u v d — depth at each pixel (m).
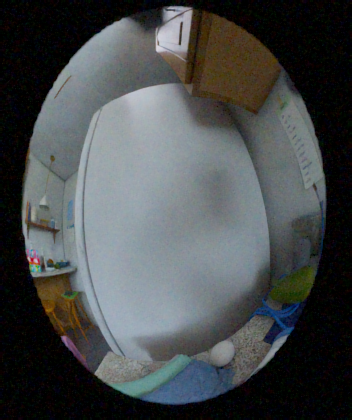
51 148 0.379
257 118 0.216
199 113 0.304
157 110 0.297
